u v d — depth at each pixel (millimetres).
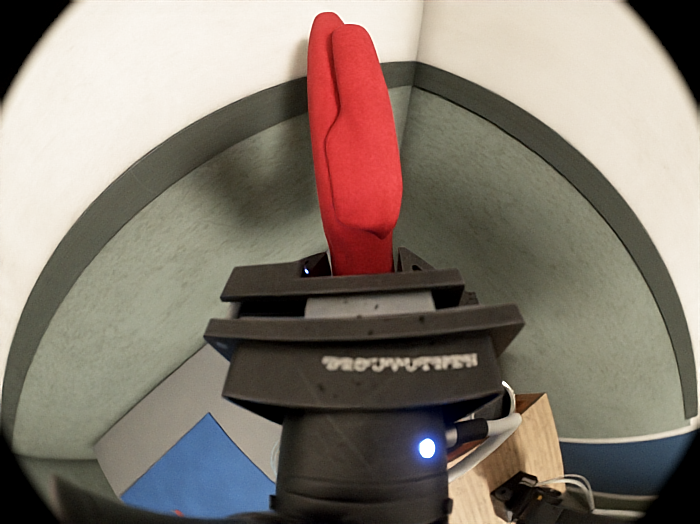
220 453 330
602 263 224
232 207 286
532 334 455
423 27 219
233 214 295
